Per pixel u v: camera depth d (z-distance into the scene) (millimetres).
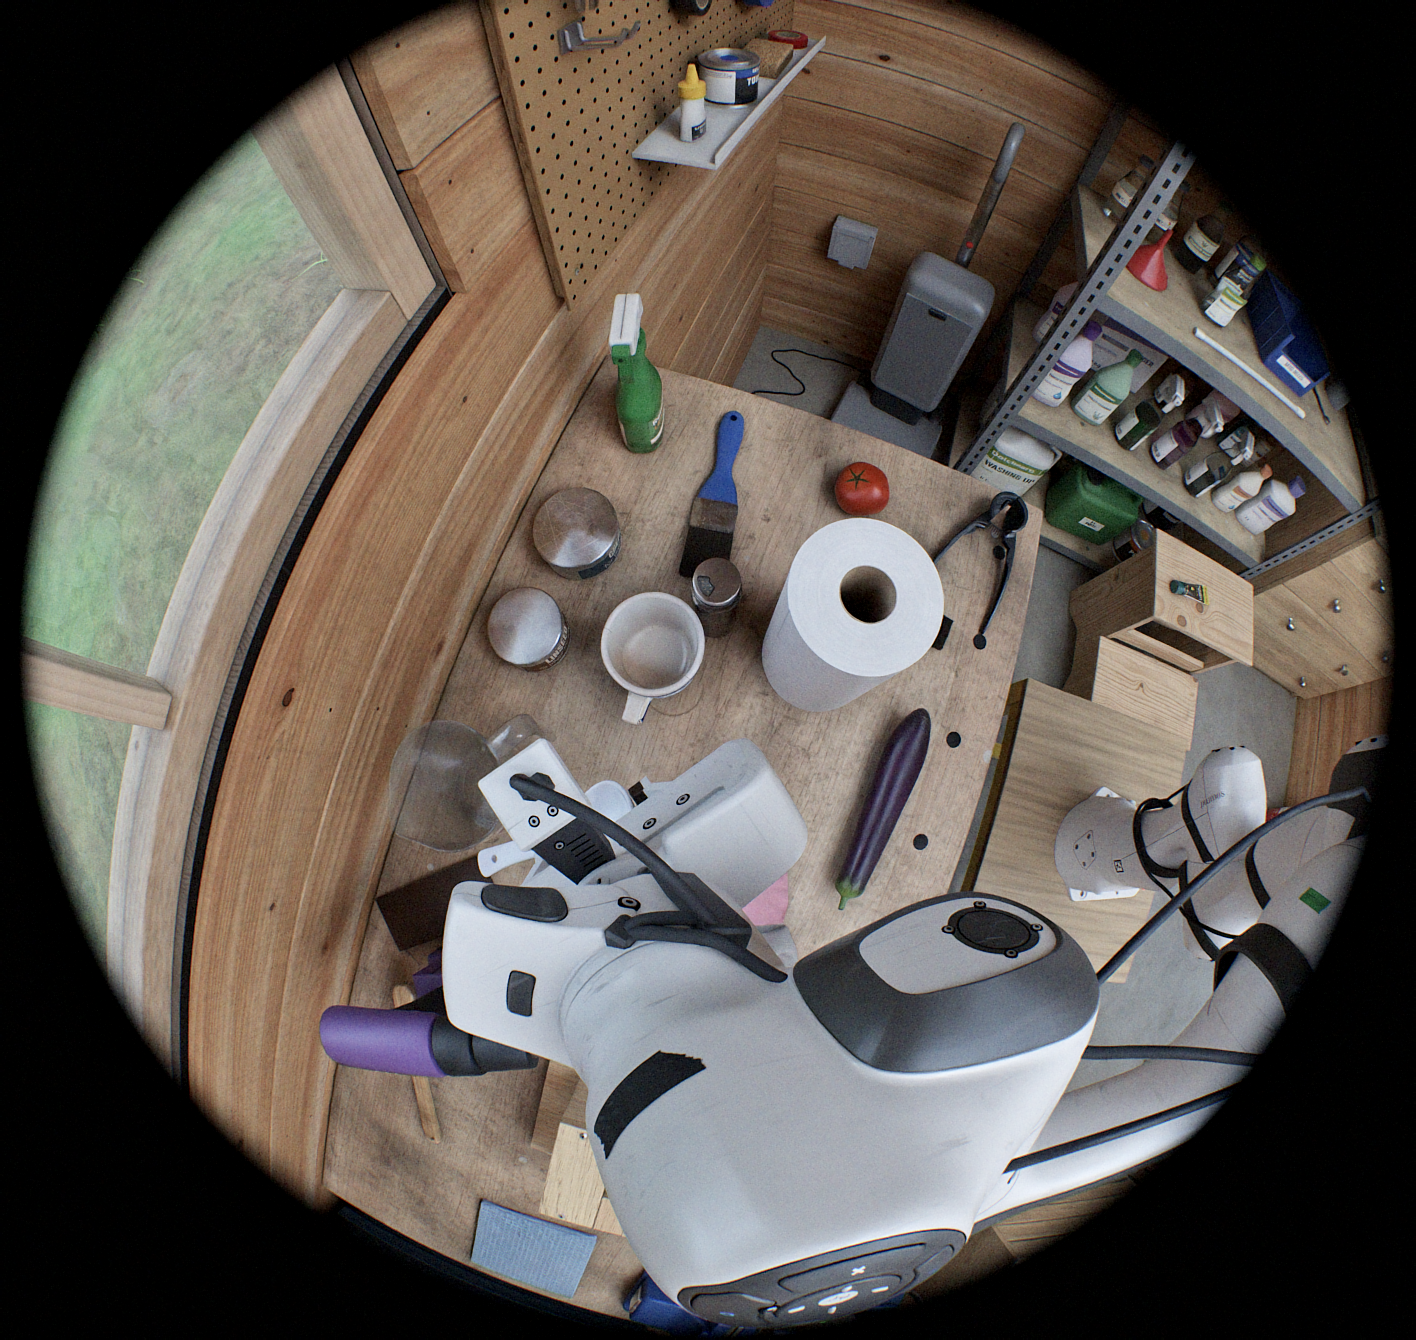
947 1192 88
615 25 333
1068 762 847
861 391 1659
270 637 380
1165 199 501
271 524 360
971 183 995
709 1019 149
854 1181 92
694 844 269
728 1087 123
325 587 416
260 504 341
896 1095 120
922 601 462
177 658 315
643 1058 140
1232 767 481
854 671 451
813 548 471
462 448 544
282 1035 444
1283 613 1178
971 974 146
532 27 258
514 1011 192
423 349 431
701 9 381
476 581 684
